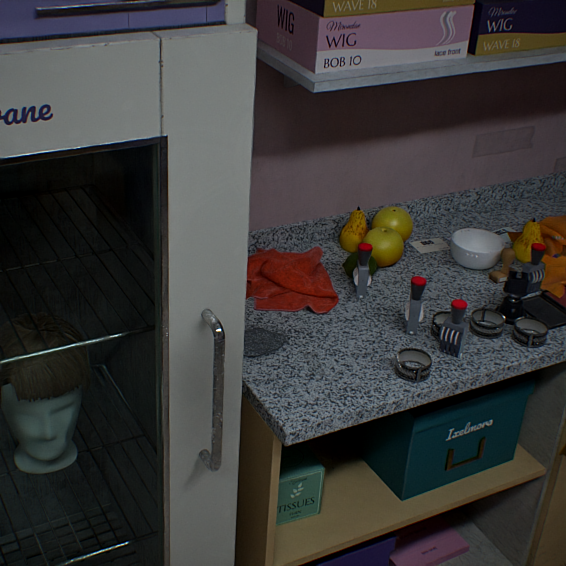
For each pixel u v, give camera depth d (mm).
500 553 2324
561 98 2366
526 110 2328
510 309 1905
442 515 2428
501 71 2228
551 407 2052
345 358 1777
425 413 1881
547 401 2060
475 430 2000
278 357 1768
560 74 2324
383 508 1971
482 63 1779
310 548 1863
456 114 2226
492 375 1773
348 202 2200
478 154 2323
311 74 1657
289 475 1861
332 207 2184
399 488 1986
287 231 2129
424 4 1698
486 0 1783
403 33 1703
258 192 2064
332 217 2182
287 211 2127
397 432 1946
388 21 1676
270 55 1743
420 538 2324
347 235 2118
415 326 1845
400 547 2295
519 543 2253
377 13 1658
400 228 2143
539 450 2117
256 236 2094
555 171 2486
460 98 2208
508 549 2297
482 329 1855
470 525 2402
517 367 1798
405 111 2149
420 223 2292
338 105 2053
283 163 2058
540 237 2115
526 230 2112
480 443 2024
